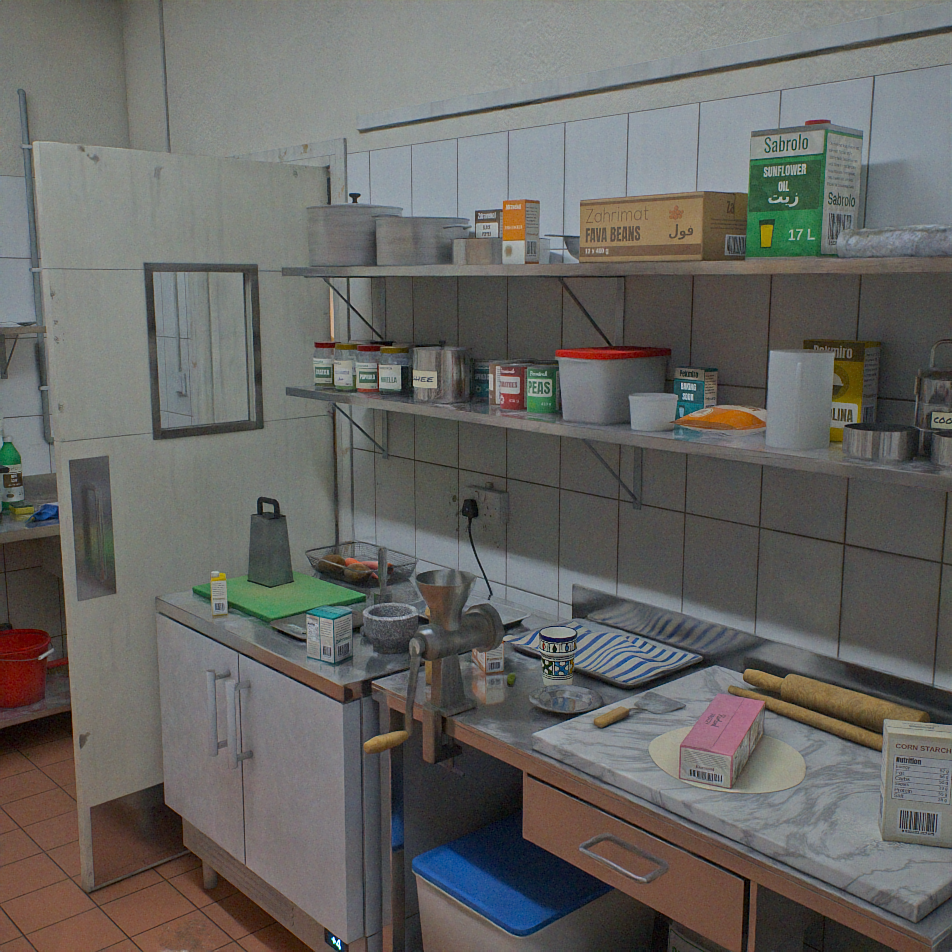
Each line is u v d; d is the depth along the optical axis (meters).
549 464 2.833
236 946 2.904
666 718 2.104
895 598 2.158
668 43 2.409
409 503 3.300
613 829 1.881
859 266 1.813
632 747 1.974
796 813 1.734
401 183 3.153
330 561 3.206
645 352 2.370
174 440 3.146
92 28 4.255
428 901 2.383
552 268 2.332
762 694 2.227
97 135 4.318
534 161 2.750
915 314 2.062
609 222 2.233
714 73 2.330
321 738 2.447
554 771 1.974
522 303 2.840
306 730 2.492
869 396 2.089
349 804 2.415
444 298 3.070
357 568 3.110
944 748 1.609
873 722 2.026
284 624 2.712
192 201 3.093
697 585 2.518
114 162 2.926
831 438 2.126
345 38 3.271
